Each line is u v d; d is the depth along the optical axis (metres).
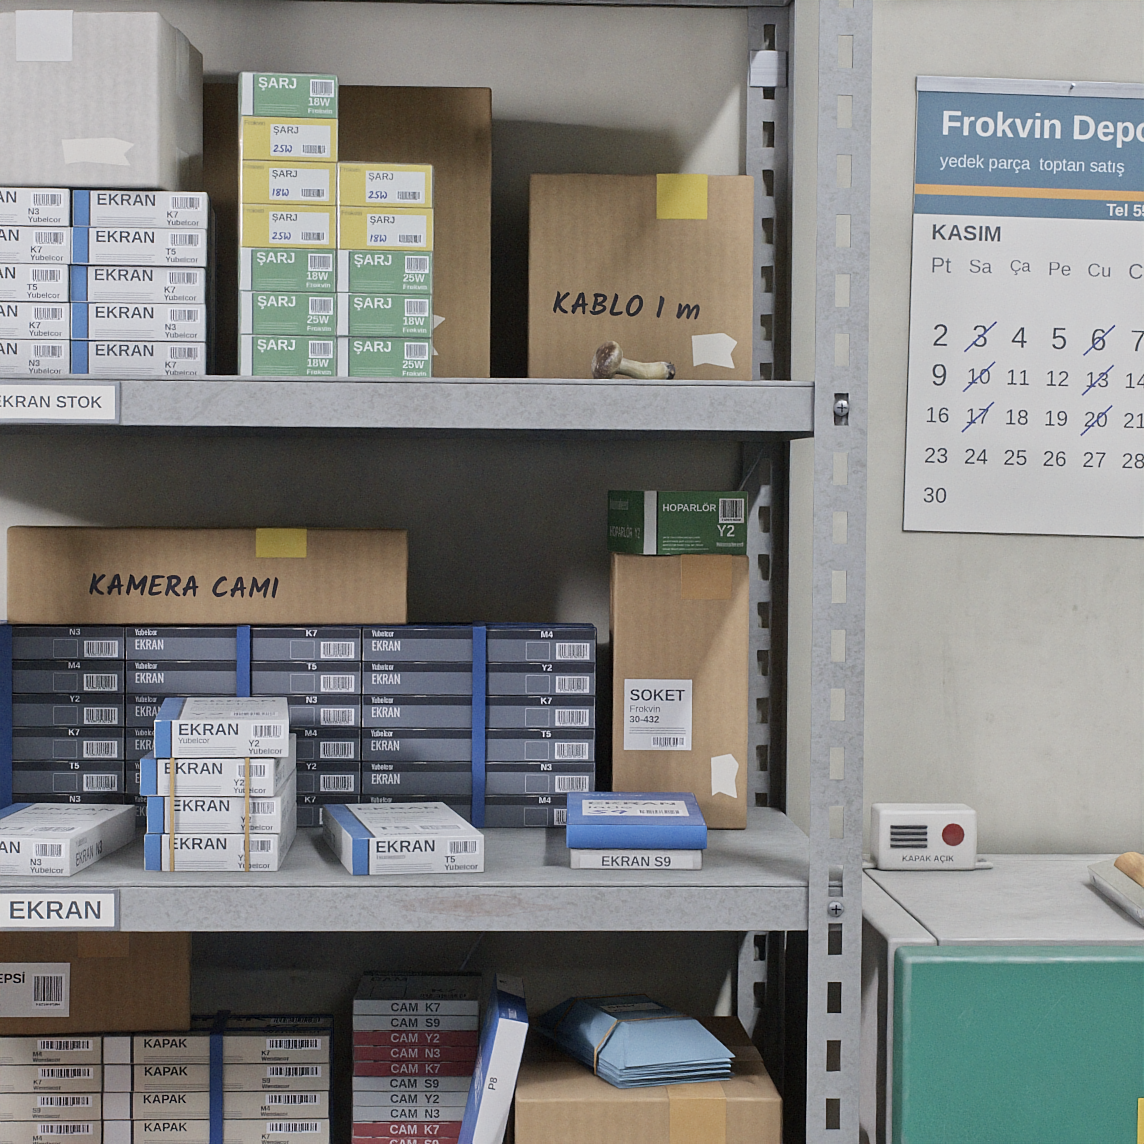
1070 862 2.062
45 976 1.940
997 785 2.117
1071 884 1.947
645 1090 1.748
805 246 2.092
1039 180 2.097
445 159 1.923
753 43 2.070
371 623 1.955
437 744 1.947
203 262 1.728
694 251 1.936
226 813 1.723
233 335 1.921
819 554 1.687
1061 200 2.098
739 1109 1.728
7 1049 1.941
